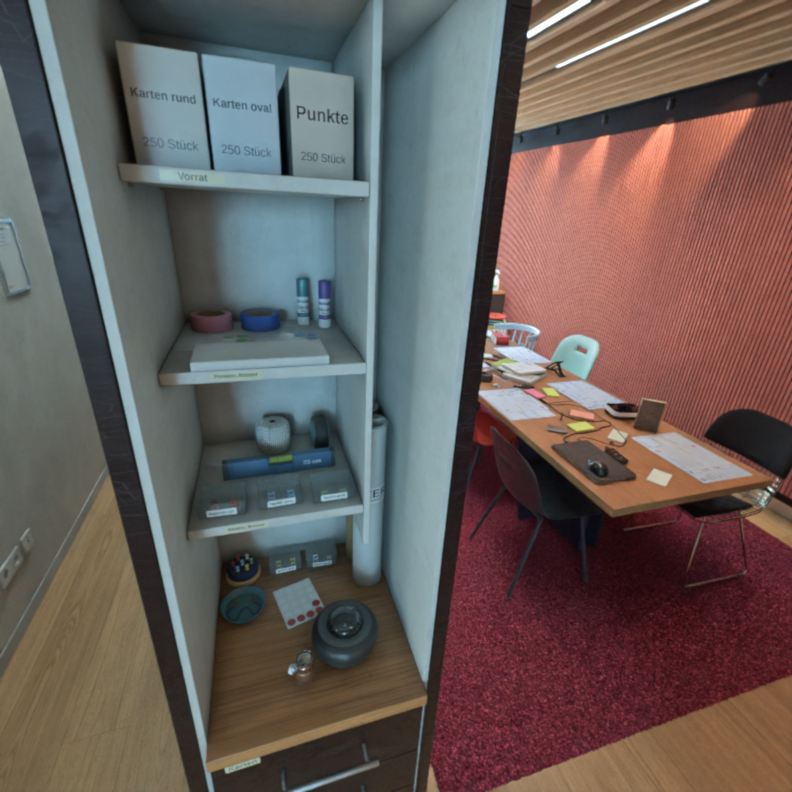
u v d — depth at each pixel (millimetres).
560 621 2078
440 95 606
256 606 1040
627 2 2062
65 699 1673
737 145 2951
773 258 2796
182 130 560
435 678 908
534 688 1777
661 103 3459
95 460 2822
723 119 3025
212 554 1013
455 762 1529
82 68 435
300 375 692
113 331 474
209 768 758
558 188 4671
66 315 2574
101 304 461
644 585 2314
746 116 2887
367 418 760
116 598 2096
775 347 2822
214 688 865
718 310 3149
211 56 541
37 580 2049
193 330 837
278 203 861
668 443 2244
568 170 4506
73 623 1966
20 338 2067
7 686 1709
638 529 2730
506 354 3536
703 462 2081
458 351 615
